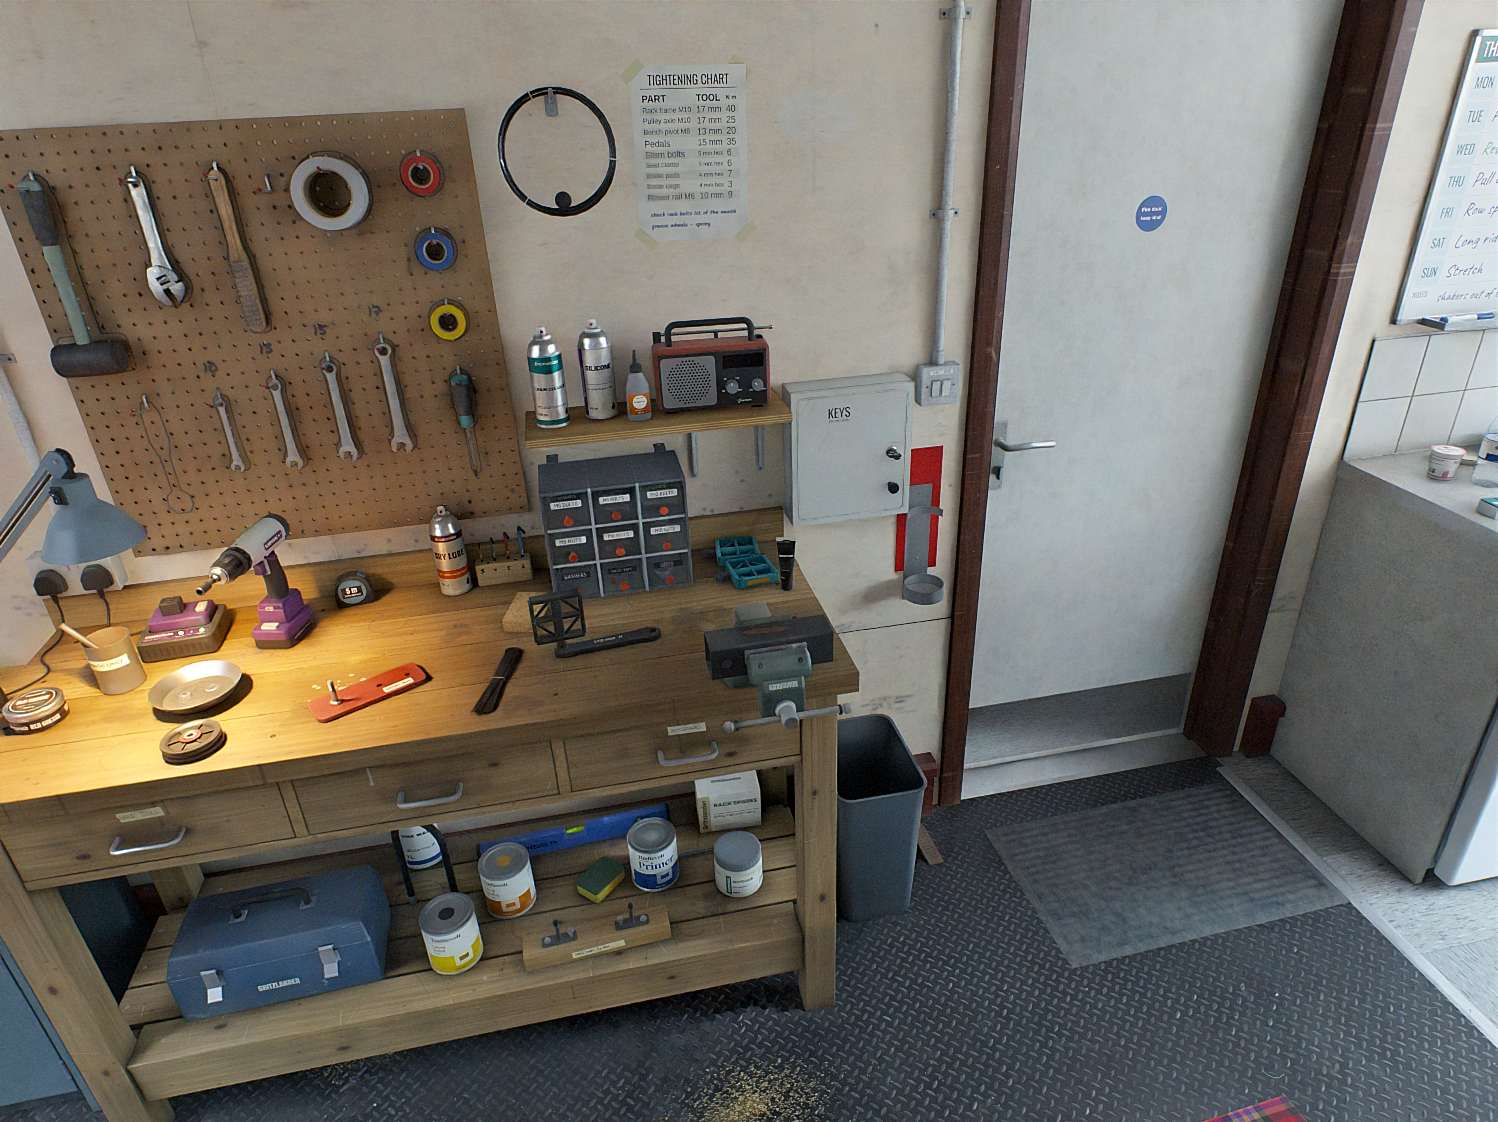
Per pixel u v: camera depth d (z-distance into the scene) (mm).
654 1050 1976
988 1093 1864
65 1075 1843
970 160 1835
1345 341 2196
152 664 1730
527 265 1757
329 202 1622
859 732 2334
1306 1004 2011
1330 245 2076
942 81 1759
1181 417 2324
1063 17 1851
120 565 1843
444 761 1567
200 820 1523
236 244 1605
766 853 2147
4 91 1484
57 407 1704
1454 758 2136
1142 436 2326
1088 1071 1897
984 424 2083
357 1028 1811
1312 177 2084
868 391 1924
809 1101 1863
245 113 1561
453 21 1562
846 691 1630
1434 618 2141
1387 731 2311
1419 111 1977
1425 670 2182
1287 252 2180
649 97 1671
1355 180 2005
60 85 1495
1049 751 2751
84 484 1327
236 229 1598
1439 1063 1882
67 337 1634
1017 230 2026
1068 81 1908
